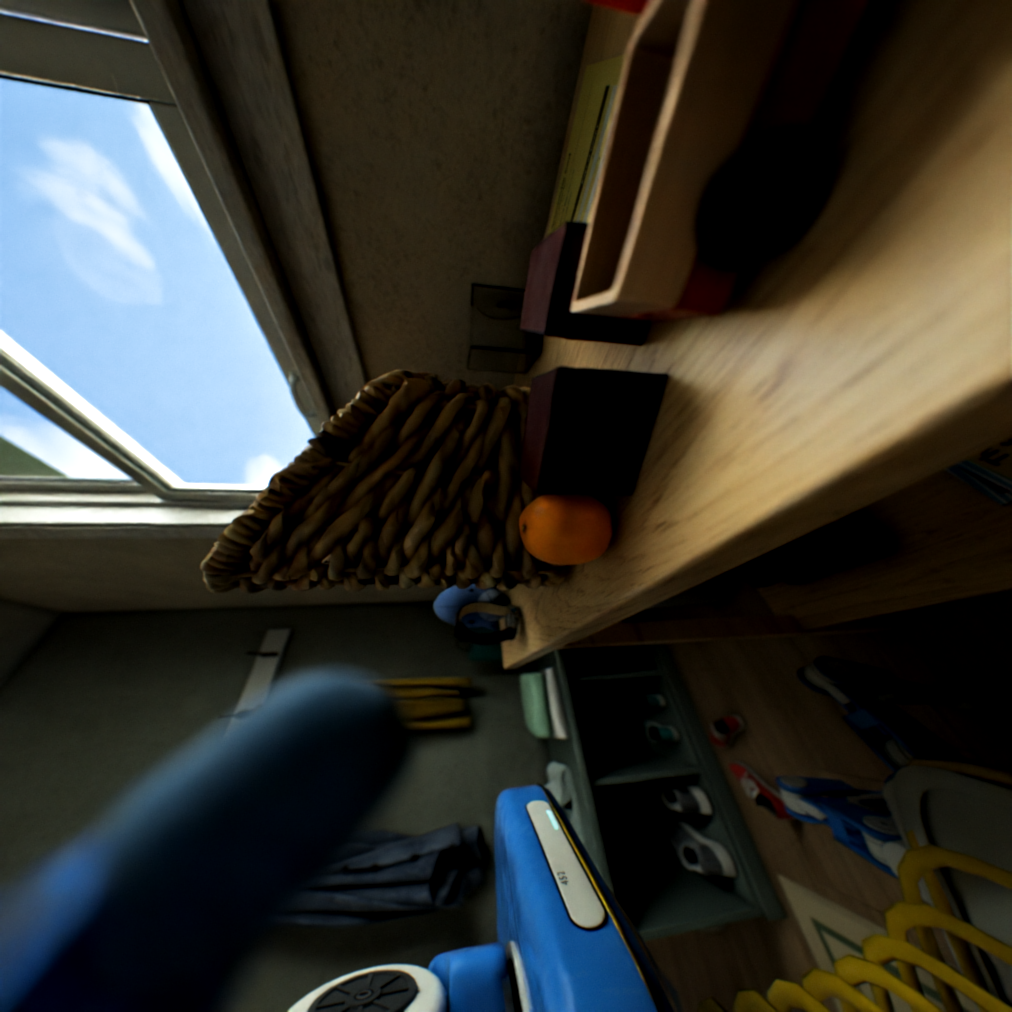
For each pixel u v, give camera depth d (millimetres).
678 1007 1225
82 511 844
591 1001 182
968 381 63
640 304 104
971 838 369
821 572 562
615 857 1099
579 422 154
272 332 510
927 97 69
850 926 712
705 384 128
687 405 138
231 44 246
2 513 813
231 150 287
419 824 1112
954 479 441
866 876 690
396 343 470
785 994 318
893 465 80
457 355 492
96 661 1324
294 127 283
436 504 234
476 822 1132
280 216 333
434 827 1111
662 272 97
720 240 90
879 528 517
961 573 434
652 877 1031
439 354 489
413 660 1470
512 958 249
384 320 440
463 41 258
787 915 847
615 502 196
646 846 1126
